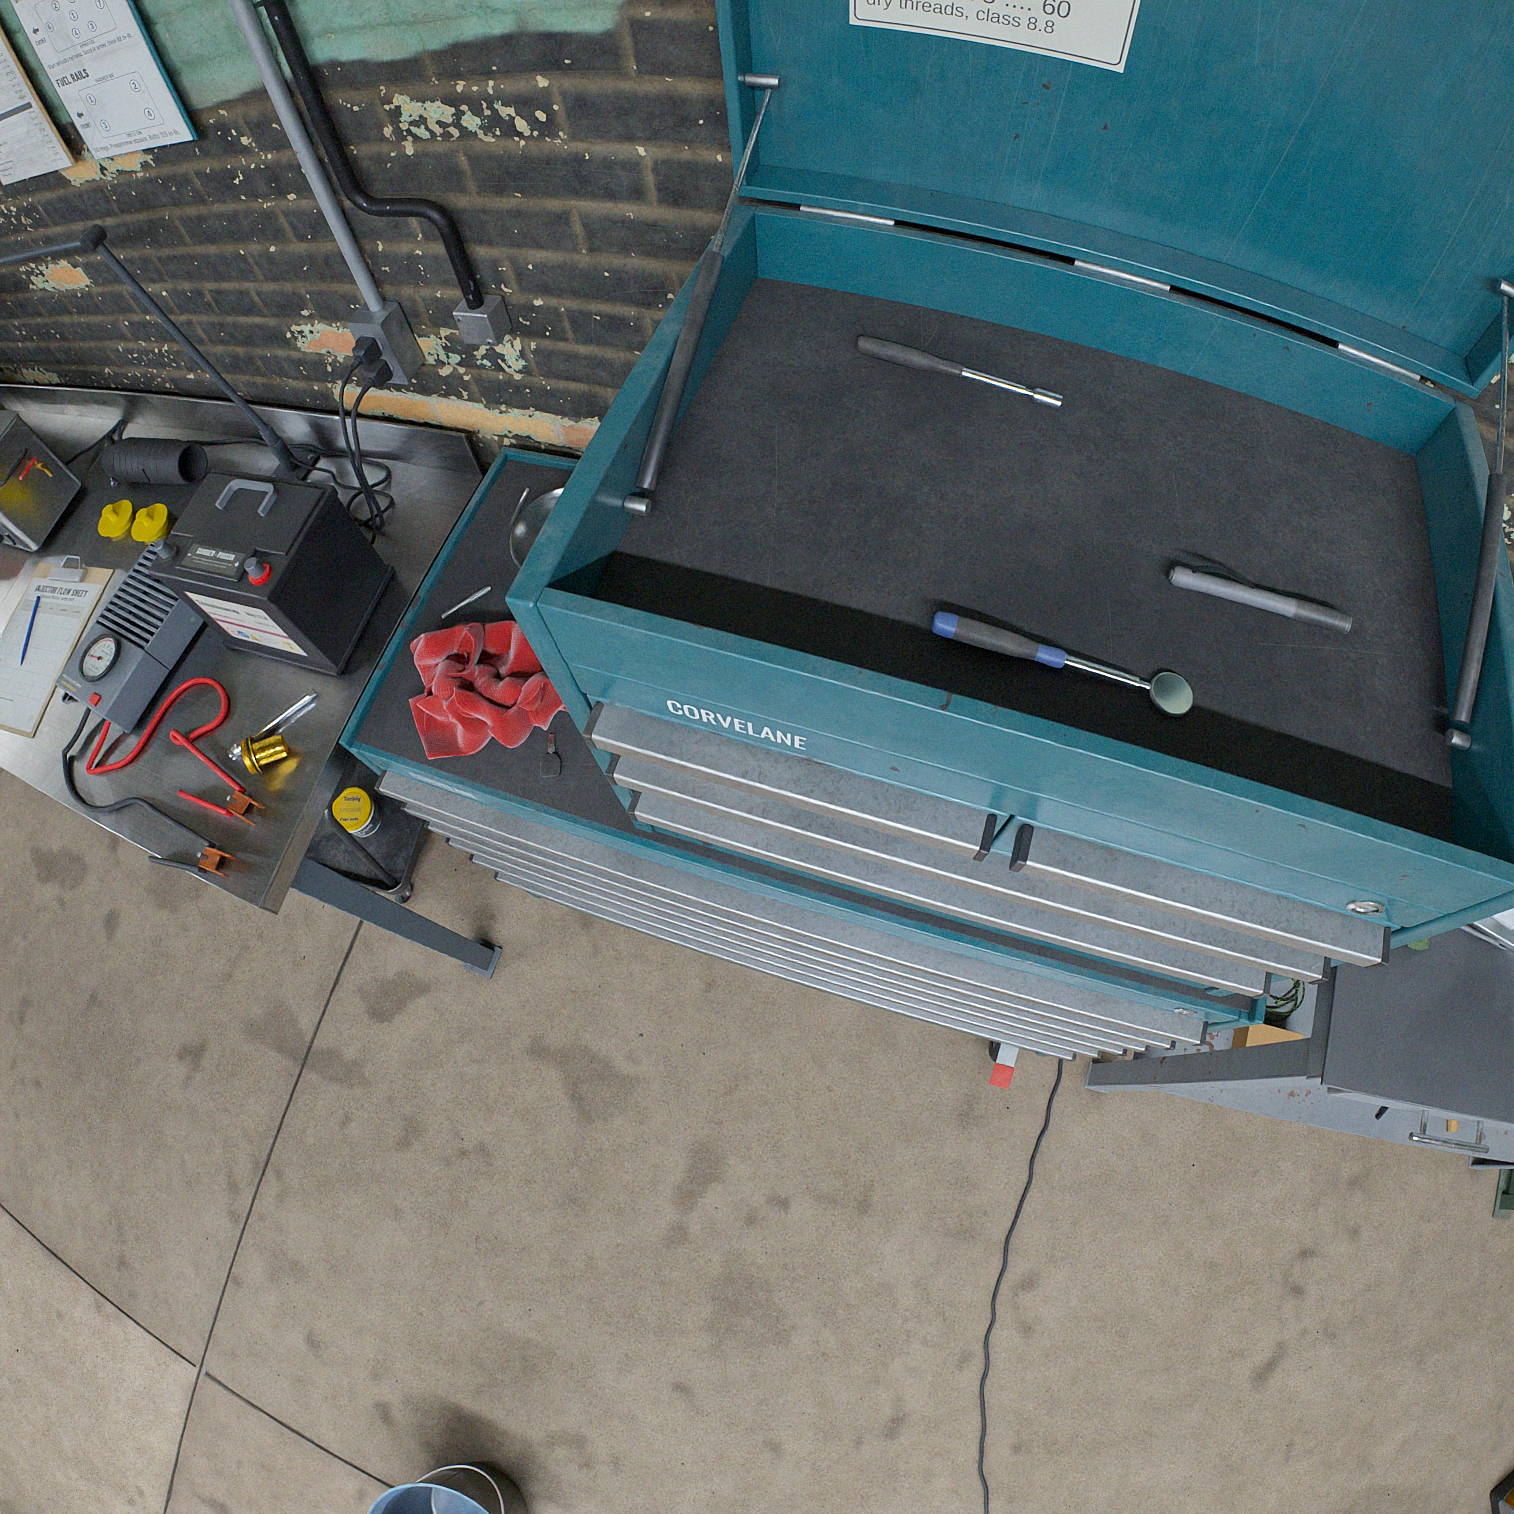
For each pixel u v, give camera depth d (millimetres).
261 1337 1442
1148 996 785
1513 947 804
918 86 508
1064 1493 1259
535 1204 1571
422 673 955
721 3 454
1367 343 520
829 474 577
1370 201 442
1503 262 420
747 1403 1390
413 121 670
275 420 1187
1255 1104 1368
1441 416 528
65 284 1020
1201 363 596
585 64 583
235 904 1859
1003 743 434
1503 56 285
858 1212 1540
